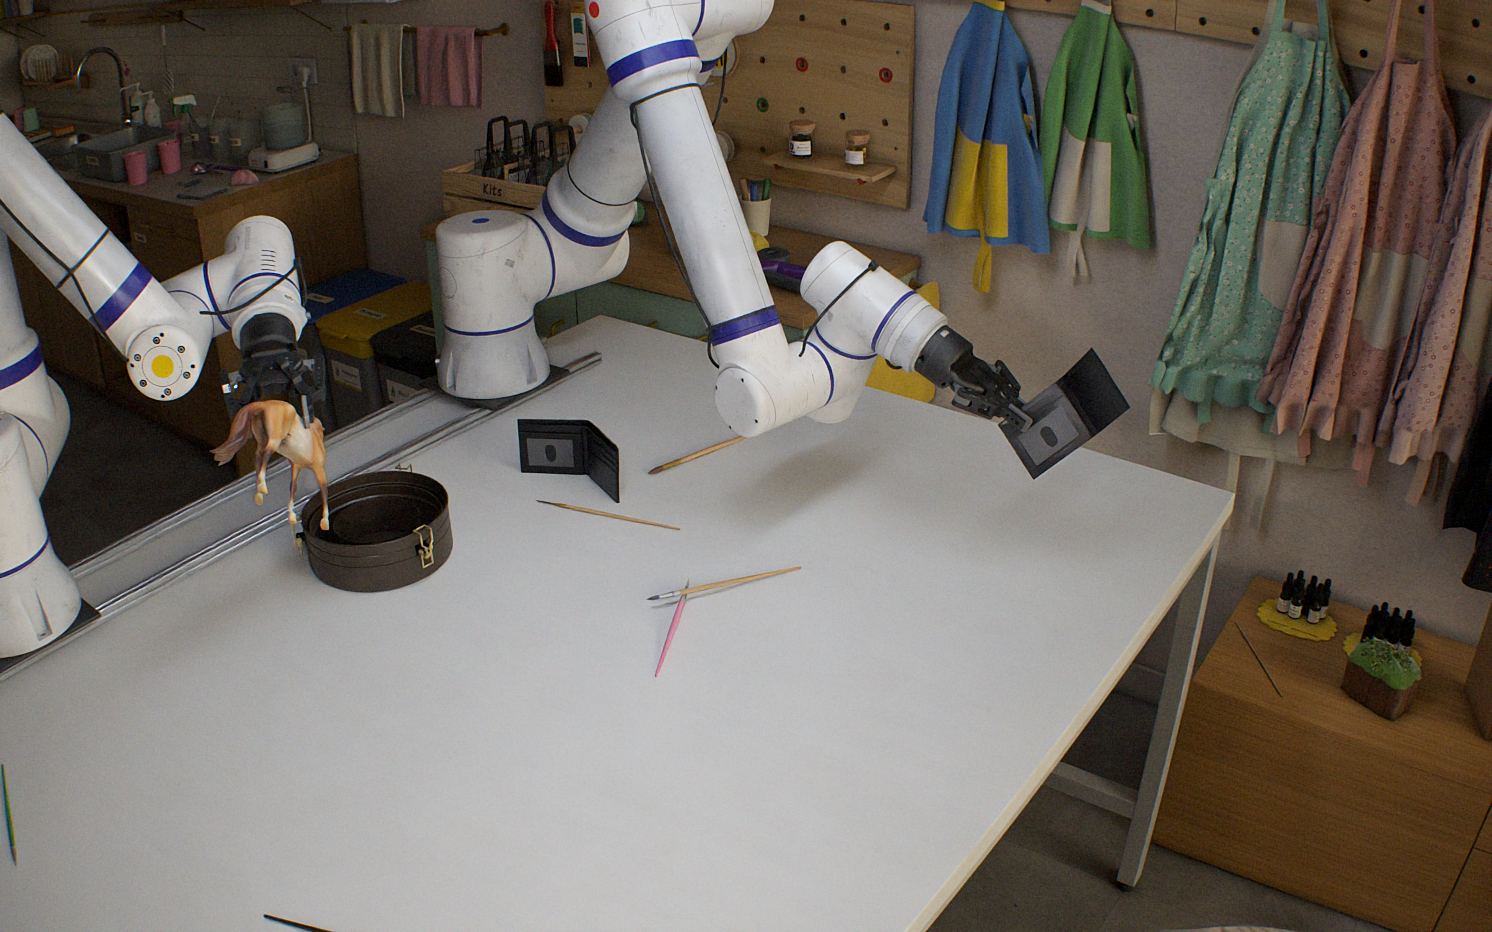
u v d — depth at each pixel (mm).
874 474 1940
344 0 3272
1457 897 1966
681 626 1589
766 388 1687
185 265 3439
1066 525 1799
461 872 1204
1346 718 2053
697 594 1653
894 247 2730
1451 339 1906
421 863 1213
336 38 3559
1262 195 2090
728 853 1235
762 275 1713
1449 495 2052
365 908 1152
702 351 2372
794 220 2859
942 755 1364
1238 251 2148
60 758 1318
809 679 1491
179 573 1670
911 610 1615
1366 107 1866
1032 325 2602
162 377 1423
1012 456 1990
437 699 1453
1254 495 2434
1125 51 2192
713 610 1620
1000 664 1509
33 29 4879
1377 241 1967
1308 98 1971
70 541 3410
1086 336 2535
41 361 1555
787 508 1850
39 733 1356
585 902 1173
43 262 1327
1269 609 2362
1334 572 2381
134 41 4315
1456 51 1808
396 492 1803
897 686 1476
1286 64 1951
